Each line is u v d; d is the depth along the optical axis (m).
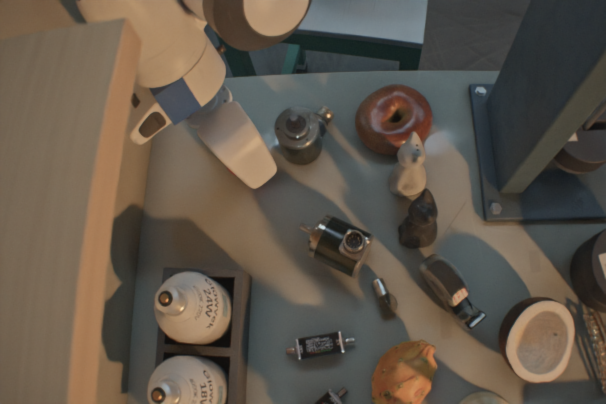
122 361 0.583
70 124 0.168
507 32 1.624
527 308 0.518
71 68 0.176
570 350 0.517
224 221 0.651
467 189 0.633
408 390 0.511
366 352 0.583
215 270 0.580
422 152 0.543
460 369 0.565
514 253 0.602
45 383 0.139
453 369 0.566
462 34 1.635
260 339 0.599
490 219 0.607
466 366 0.566
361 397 0.567
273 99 0.701
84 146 0.164
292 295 0.612
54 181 0.161
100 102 0.169
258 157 0.513
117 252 0.585
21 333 0.145
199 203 0.662
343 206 0.642
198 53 0.456
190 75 0.460
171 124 0.705
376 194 0.643
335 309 0.602
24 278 0.151
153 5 0.393
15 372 0.141
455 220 0.622
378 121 0.634
